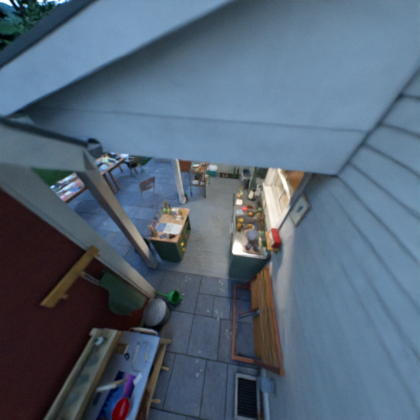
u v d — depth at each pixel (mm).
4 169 615
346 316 729
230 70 621
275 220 1945
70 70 618
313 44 539
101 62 586
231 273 2515
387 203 605
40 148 606
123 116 819
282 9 494
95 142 871
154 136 879
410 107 565
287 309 1325
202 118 769
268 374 1546
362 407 605
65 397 943
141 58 631
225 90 672
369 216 675
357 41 521
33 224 744
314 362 906
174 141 885
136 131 872
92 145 982
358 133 726
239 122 762
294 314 1190
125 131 881
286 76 611
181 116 776
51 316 878
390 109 636
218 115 749
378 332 577
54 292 847
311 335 967
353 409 642
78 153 757
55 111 851
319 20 500
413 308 488
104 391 1189
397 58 536
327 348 818
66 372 1010
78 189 3148
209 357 1872
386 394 534
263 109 704
